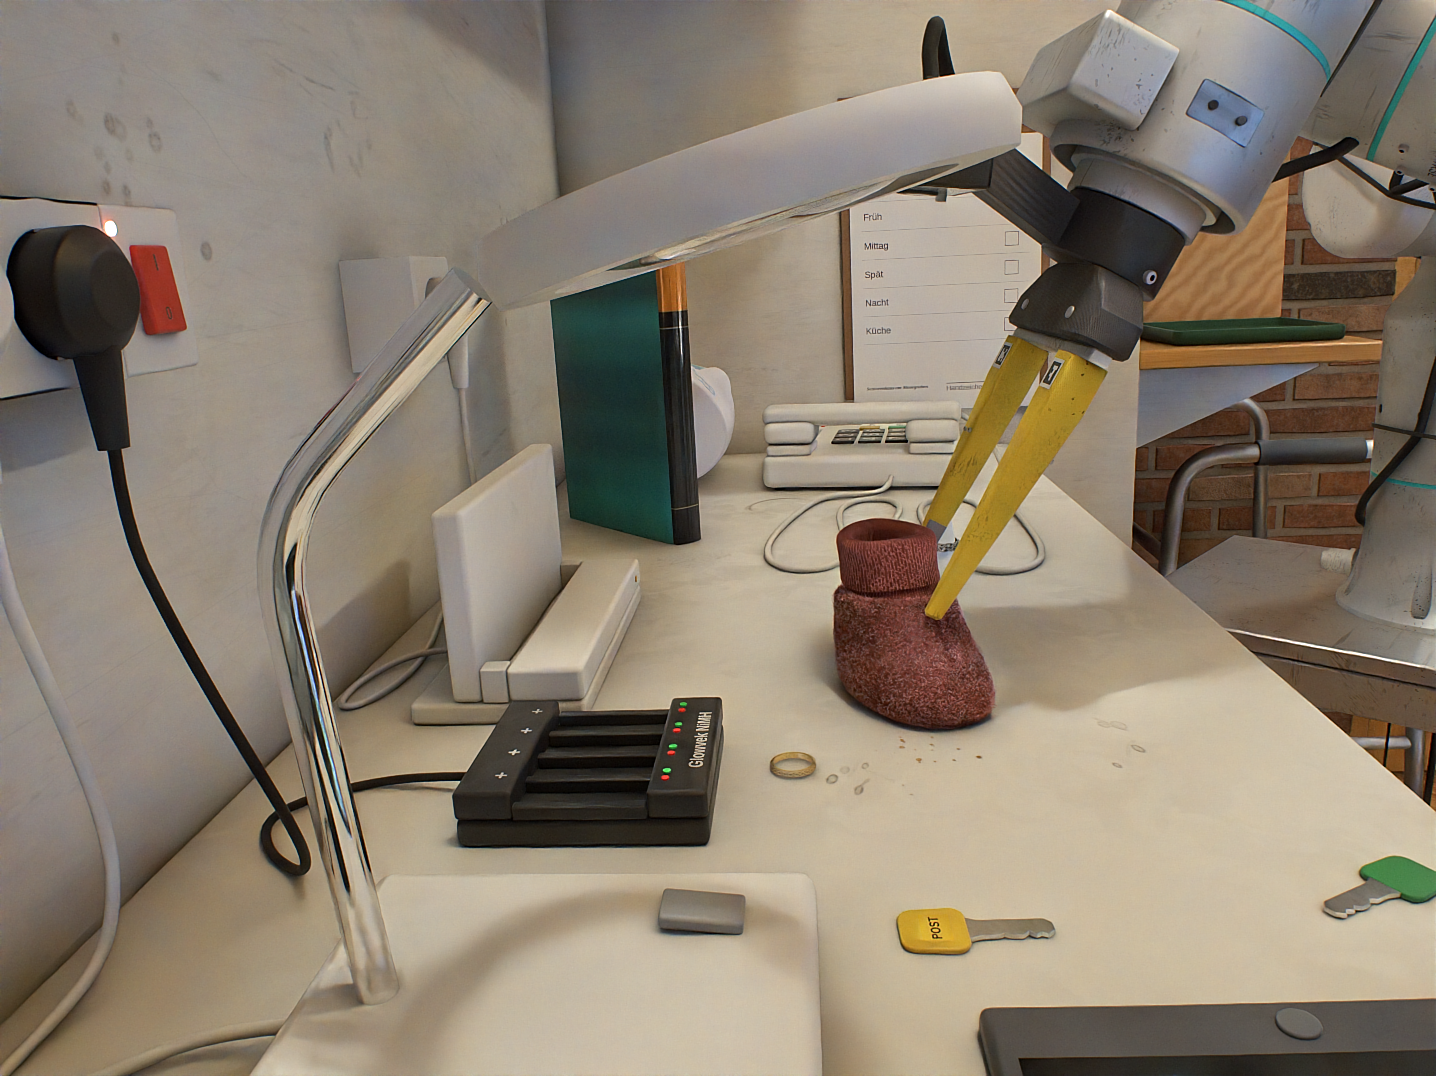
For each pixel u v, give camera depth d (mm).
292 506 257
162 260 360
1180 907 350
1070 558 757
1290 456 1379
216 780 458
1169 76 434
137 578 408
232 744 472
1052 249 486
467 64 858
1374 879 354
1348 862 369
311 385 564
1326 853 375
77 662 371
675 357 818
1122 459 1224
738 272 1202
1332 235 831
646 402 840
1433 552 856
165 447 429
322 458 253
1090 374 455
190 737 440
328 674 572
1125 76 428
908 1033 301
